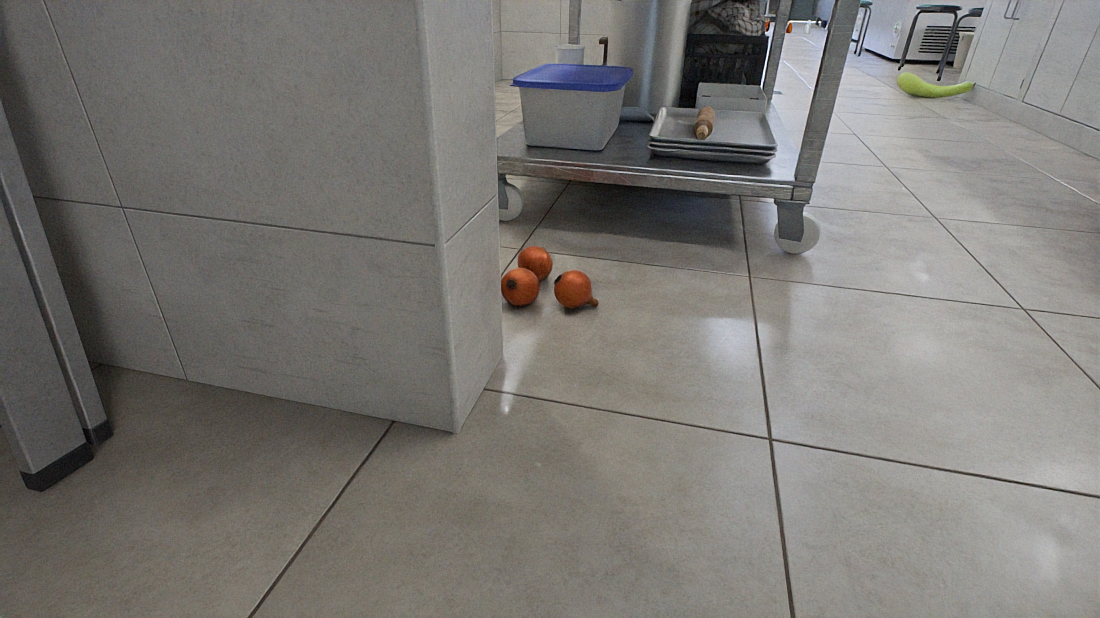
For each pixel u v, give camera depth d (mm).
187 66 610
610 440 773
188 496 679
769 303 1116
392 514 661
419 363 734
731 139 1425
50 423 670
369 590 578
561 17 3417
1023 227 1496
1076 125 2265
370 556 612
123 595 569
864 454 758
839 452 761
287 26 561
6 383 619
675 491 697
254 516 655
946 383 897
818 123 1161
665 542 633
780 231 1301
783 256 1312
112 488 688
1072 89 2322
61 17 620
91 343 888
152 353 862
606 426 797
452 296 689
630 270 1236
